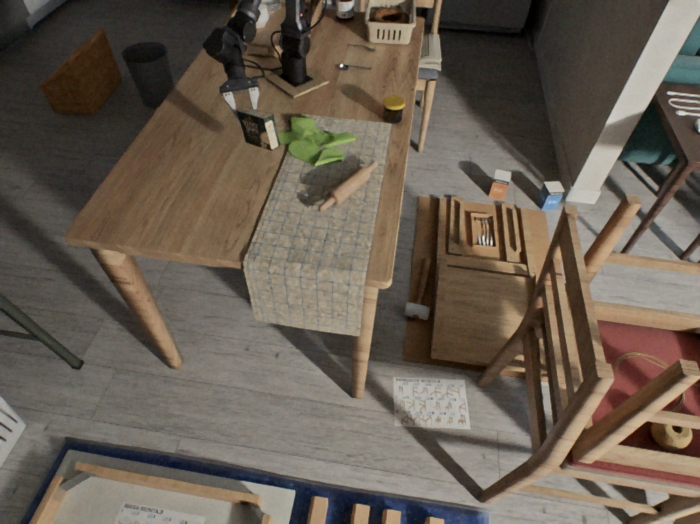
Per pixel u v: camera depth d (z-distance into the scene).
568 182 2.312
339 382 1.689
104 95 2.800
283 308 1.179
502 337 1.759
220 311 1.874
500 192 2.295
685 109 1.860
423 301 1.917
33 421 1.579
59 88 2.600
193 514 1.386
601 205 2.311
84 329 1.811
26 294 1.911
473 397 1.661
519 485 1.249
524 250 2.071
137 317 1.434
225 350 1.763
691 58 2.007
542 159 2.537
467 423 1.600
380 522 1.400
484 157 2.539
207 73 1.607
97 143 2.558
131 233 1.125
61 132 2.616
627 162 2.533
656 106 1.940
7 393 1.641
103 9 3.641
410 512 1.419
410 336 1.810
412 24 1.697
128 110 2.766
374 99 1.520
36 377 1.681
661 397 0.782
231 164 1.297
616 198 2.346
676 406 1.130
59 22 3.485
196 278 1.978
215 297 1.918
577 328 0.904
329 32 1.820
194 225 1.145
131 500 1.407
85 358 1.732
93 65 2.674
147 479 1.380
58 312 1.858
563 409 0.987
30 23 3.346
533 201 2.321
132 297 1.340
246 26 1.211
